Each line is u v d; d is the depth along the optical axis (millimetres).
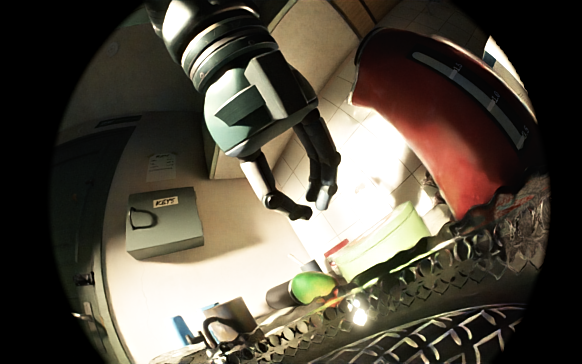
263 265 481
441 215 185
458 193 67
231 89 51
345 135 425
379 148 357
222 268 393
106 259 128
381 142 349
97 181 171
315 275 209
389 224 150
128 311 109
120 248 190
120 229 215
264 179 100
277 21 168
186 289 283
